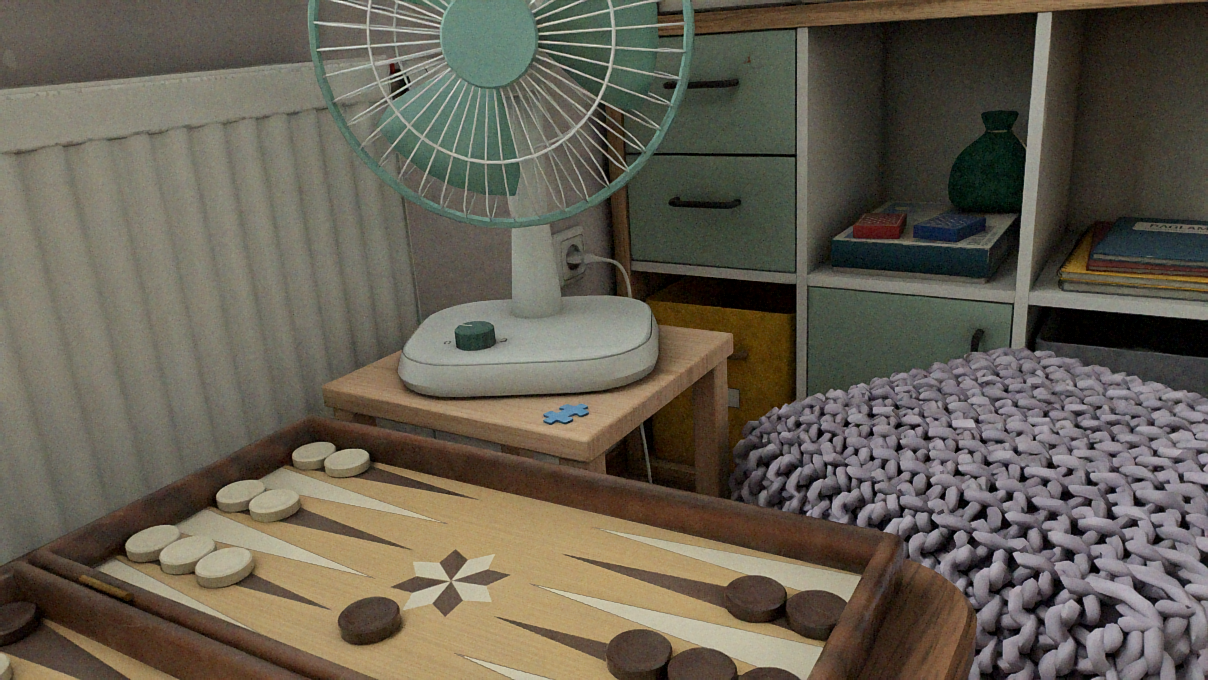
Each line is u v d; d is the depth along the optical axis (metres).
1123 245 1.223
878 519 0.689
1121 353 1.181
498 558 0.536
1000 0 1.115
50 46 0.756
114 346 0.707
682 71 0.707
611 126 1.451
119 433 0.713
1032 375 0.874
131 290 0.708
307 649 0.468
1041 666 0.570
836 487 0.733
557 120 1.369
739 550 0.527
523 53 0.670
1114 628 0.542
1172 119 1.381
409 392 0.761
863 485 0.712
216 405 0.789
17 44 0.735
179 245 0.743
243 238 0.787
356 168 0.892
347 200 0.880
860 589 0.444
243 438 0.810
